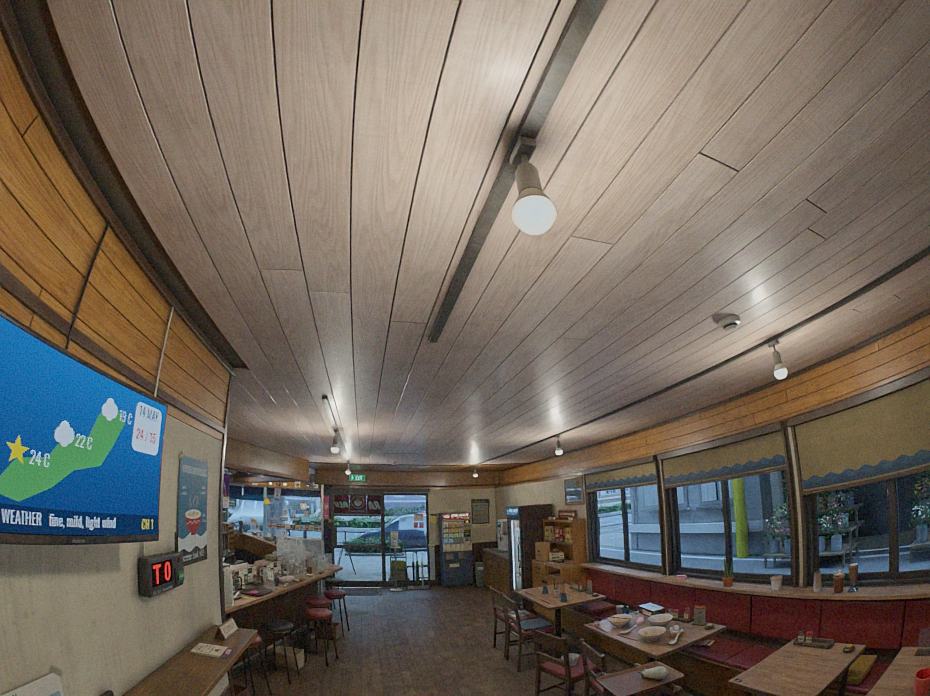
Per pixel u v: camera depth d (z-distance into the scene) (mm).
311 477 8417
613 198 826
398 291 1216
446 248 1015
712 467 3028
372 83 544
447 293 1223
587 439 4557
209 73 460
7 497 306
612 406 2897
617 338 1626
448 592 7198
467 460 6162
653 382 2312
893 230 744
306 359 1743
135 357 920
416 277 1144
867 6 225
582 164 732
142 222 781
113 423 600
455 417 3012
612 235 960
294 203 807
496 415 2996
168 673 765
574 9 411
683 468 3393
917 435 1262
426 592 7215
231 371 1784
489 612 5666
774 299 1261
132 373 892
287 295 1195
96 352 712
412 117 621
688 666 2321
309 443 4222
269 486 8920
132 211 735
